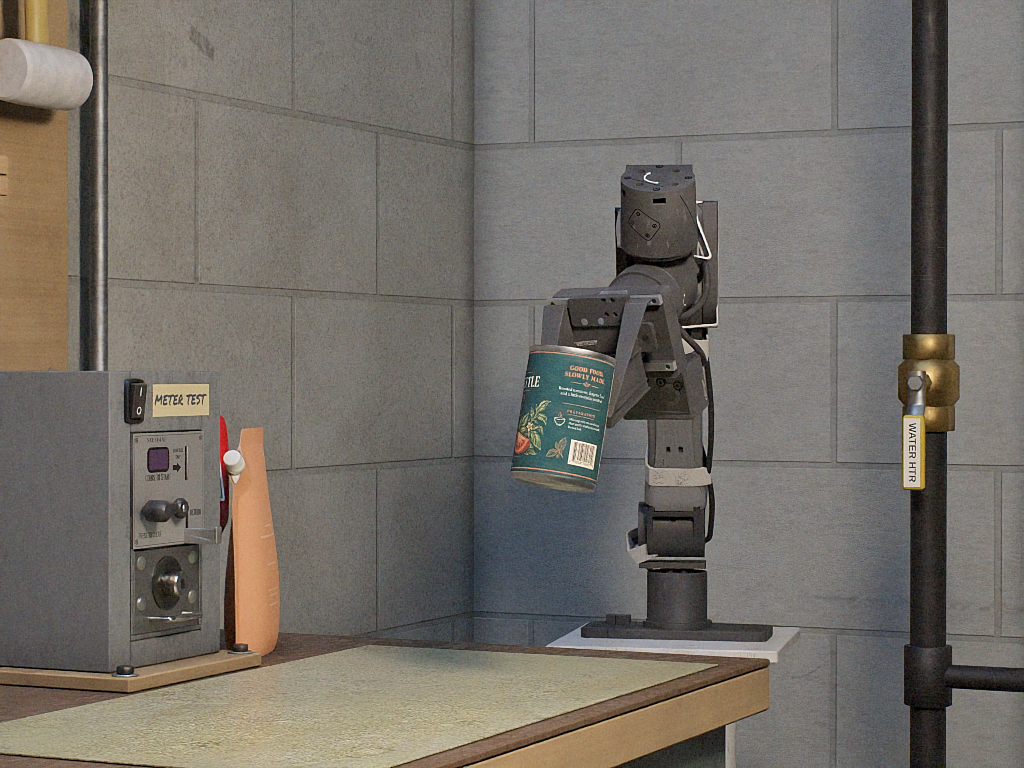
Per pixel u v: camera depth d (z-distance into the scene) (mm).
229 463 2109
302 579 2802
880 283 2972
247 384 2691
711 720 2007
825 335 3002
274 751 1604
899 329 2963
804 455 3015
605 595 3128
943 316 2254
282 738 1661
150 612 1980
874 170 2975
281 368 2757
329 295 2856
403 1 3021
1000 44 2908
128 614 1951
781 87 3024
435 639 3108
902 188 2960
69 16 2387
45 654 1954
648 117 3099
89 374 1934
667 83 3088
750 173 3042
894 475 2967
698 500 2418
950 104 2934
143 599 1968
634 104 3107
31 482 1958
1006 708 2910
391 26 2992
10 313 2271
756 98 3038
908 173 2957
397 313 3010
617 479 3120
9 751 1602
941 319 2253
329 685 1940
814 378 3009
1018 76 2900
